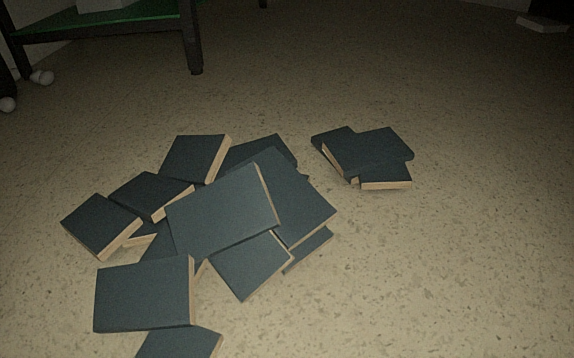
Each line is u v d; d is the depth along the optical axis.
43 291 0.539
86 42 1.714
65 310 0.514
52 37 1.178
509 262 0.576
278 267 0.519
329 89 1.100
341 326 0.506
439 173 0.775
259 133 0.908
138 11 1.170
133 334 0.491
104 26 1.123
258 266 0.528
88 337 0.480
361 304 0.534
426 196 0.718
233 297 0.548
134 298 0.493
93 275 0.573
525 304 0.506
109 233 0.593
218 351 0.471
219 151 0.677
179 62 1.328
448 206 0.693
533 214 0.665
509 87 1.163
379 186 0.704
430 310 0.517
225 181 0.556
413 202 0.705
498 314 0.499
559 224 0.639
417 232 0.643
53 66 1.456
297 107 1.010
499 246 0.606
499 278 0.552
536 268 0.560
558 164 0.801
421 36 1.583
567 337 0.453
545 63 1.418
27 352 0.450
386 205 0.700
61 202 0.719
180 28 1.097
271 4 2.080
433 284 0.554
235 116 0.978
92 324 0.499
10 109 1.083
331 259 0.603
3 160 0.860
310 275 0.579
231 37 1.547
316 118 0.961
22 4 1.381
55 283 0.554
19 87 1.293
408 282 0.560
